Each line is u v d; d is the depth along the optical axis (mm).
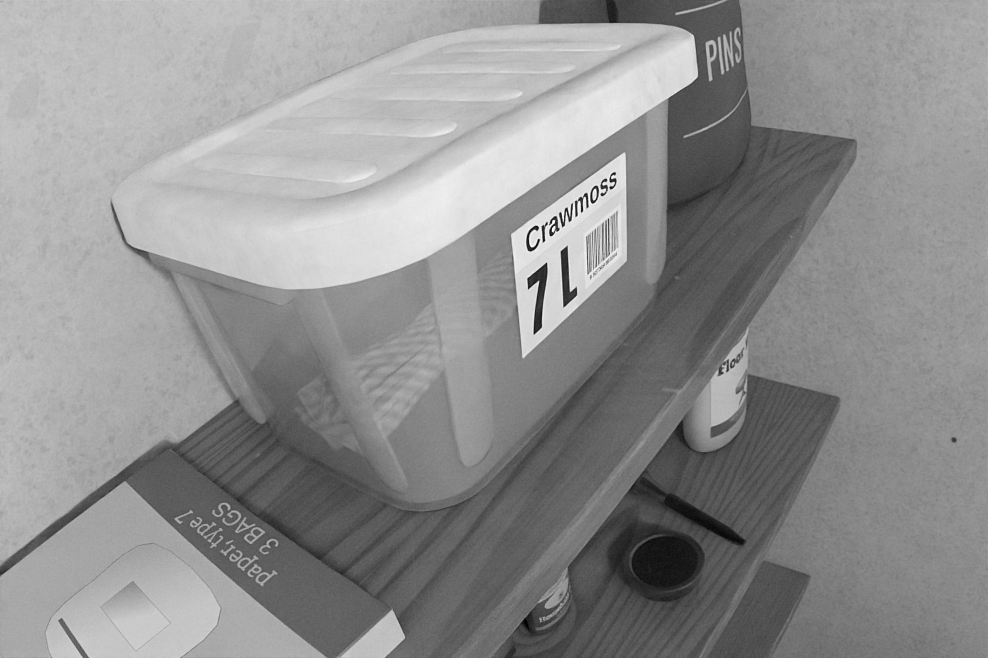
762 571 1044
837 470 899
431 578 323
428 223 252
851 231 732
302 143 338
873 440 841
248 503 384
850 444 867
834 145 664
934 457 791
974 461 754
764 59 694
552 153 297
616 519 753
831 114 680
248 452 422
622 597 667
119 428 407
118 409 404
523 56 413
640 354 438
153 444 428
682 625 626
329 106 393
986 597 823
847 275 761
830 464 902
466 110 332
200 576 312
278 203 260
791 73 684
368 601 289
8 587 314
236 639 279
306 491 385
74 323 372
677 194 576
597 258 386
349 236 241
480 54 438
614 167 374
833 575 993
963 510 794
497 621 301
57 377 368
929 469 804
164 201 296
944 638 906
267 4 425
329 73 477
